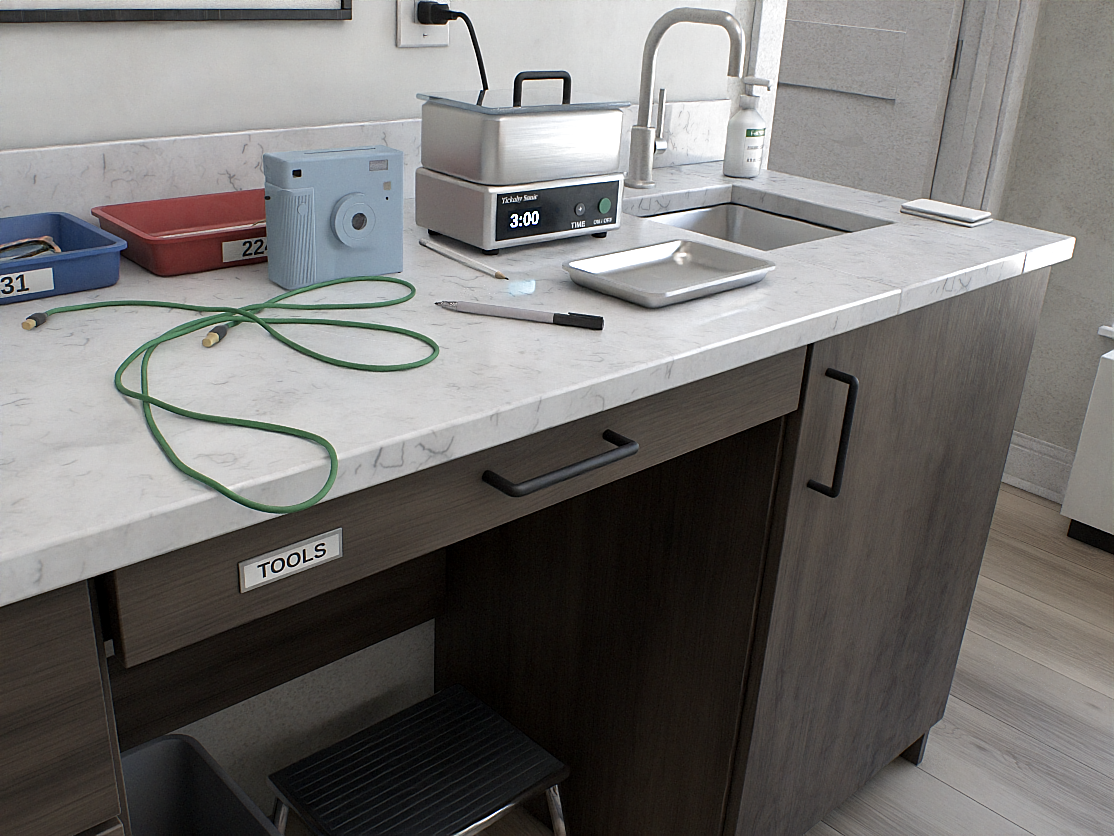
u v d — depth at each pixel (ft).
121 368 2.575
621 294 3.331
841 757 4.850
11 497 1.987
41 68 3.421
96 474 2.093
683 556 4.152
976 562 5.248
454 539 2.645
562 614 4.791
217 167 3.918
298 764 4.562
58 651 1.999
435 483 2.539
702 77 5.634
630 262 3.694
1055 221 8.509
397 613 5.264
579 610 4.696
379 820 4.288
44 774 2.059
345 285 3.351
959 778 5.747
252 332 2.904
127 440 2.242
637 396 2.856
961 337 4.293
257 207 3.966
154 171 3.760
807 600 4.088
